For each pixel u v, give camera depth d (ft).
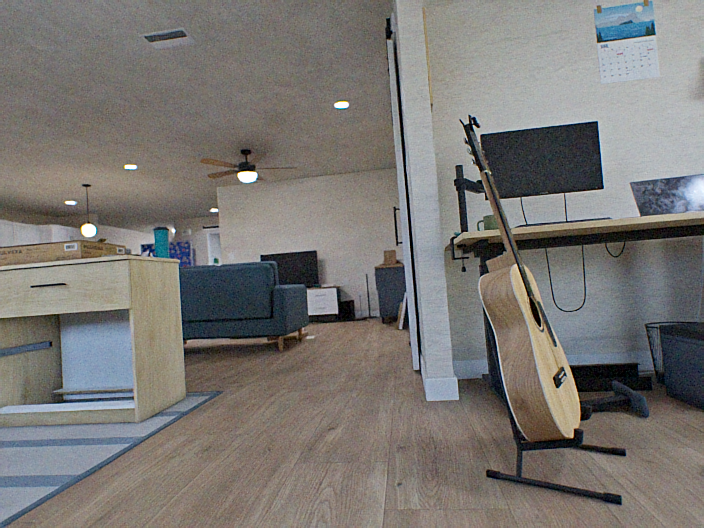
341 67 11.688
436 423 5.335
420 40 6.565
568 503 3.302
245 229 23.507
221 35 9.826
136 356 6.333
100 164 18.343
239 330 12.311
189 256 30.806
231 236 23.598
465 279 7.604
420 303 6.921
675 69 7.267
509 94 7.612
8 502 4.009
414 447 4.628
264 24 9.540
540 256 7.451
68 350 7.956
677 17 7.290
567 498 3.375
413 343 8.379
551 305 7.400
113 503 3.868
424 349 6.792
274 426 5.697
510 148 6.503
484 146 6.553
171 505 3.749
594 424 4.900
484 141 6.553
